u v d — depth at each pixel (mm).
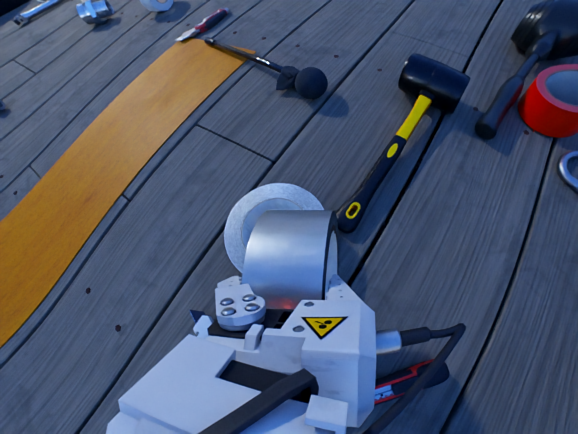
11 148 572
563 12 376
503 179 353
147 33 675
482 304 297
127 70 609
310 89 420
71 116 577
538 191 350
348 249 350
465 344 283
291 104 460
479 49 463
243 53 508
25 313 381
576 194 327
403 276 327
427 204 357
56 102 618
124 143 492
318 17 567
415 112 376
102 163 482
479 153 374
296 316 109
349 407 85
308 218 181
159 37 651
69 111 588
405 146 396
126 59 635
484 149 376
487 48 461
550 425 239
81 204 451
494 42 466
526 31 408
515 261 308
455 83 354
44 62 725
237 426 55
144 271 381
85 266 401
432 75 365
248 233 345
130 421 58
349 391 83
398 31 512
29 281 405
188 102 504
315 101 455
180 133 476
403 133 368
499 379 262
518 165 357
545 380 254
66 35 778
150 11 737
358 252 347
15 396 333
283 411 65
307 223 176
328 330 96
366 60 482
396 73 459
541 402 247
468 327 290
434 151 386
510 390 255
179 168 444
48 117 597
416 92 396
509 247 316
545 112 342
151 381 68
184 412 60
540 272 297
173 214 410
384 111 427
